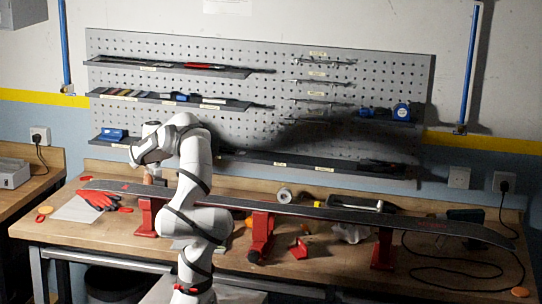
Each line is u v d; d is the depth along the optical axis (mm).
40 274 2862
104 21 3072
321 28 2865
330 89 2927
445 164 2941
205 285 2341
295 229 2825
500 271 2561
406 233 2823
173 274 2713
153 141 2639
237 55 2969
